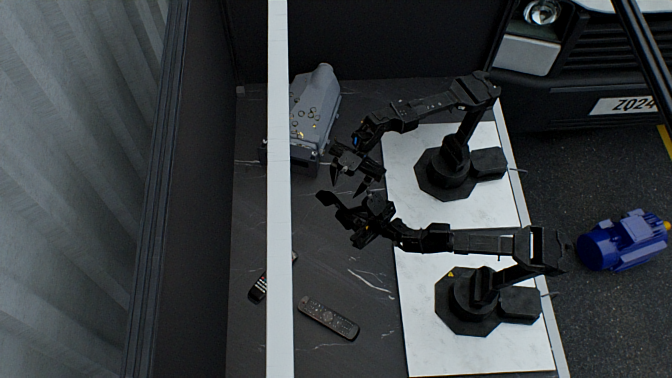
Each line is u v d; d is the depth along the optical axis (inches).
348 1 66.96
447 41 73.85
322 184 71.22
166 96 38.05
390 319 62.51
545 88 86.65
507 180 70.80
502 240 48.95
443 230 49.36
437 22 70.73
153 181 34.64
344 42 73.05
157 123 36.86
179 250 41.66
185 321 42.61
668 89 38.78
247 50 73.45
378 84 79.49
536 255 47.64
